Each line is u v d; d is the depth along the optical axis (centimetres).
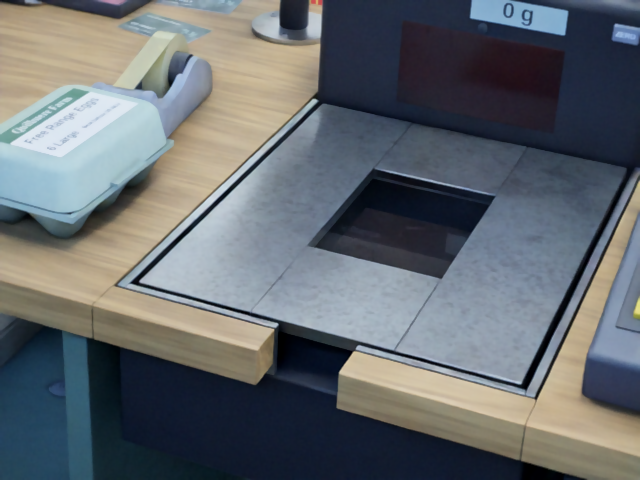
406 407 92.3
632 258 96.5
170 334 97.4
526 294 103.1
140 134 110.3
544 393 92.3
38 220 105.5
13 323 131.5
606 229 112.4
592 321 100.3
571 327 99.5
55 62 136.8
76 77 133.8
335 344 97.7
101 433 109.8
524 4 119.8
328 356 102.2
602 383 90.3
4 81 132.2
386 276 104.3
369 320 99.0
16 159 103.5
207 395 103.0
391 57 127.1
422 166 120.7
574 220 113.5
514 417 89.8
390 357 95.1
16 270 102.5
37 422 124.0
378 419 93.6
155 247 106.9
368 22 126.4
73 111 110.5
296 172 118.6
